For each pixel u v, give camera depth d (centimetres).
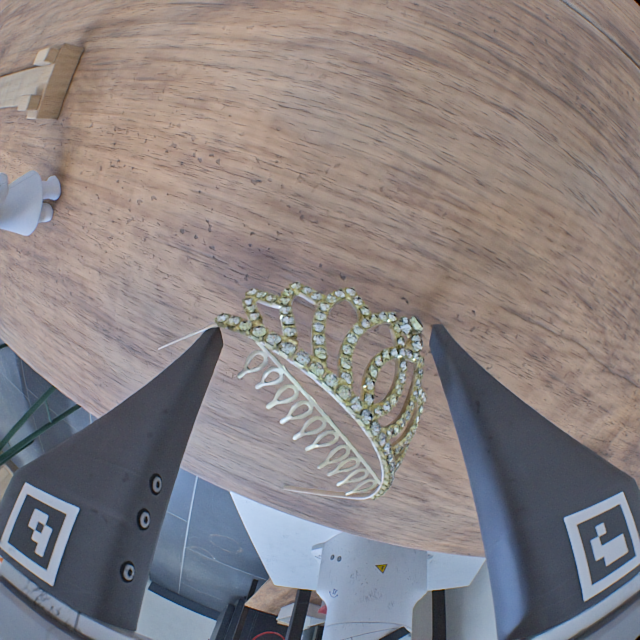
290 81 8.7
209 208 10.7
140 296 12.4
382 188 9.6
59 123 10.0
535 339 10.4
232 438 14.3
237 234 10.9
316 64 8.4
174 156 10.1
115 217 11.3
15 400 143.5
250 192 10.3
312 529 39.2
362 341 11.6
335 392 7.8
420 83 8.1
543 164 8.2
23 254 12.9
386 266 10.5
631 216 7.9
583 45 5.6
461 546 15.4
